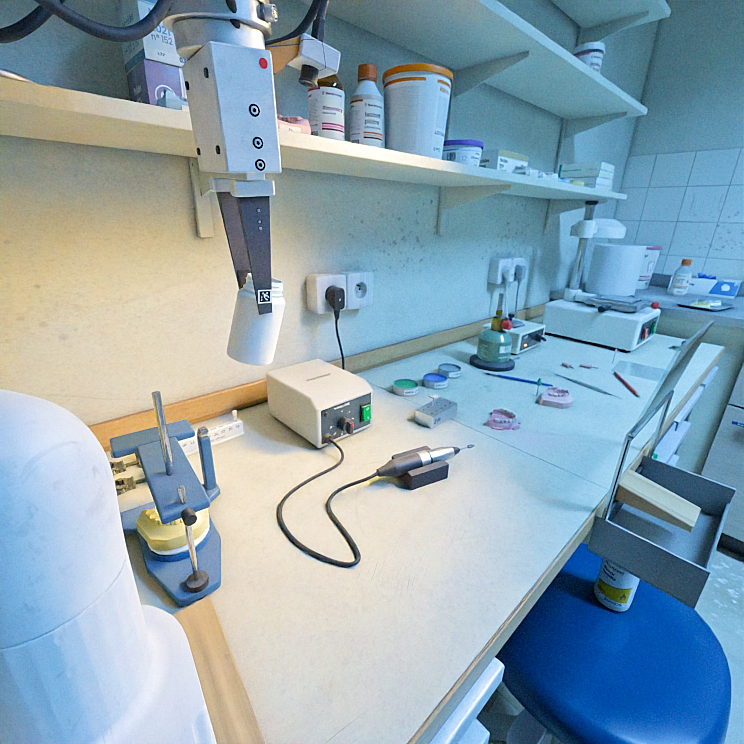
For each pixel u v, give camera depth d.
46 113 0.366
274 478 0.607
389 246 0.996
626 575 0.715
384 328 1.067
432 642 0.378
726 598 1.341
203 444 0.528
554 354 1.215
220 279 0.727
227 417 0.784
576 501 0.576
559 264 1.721
